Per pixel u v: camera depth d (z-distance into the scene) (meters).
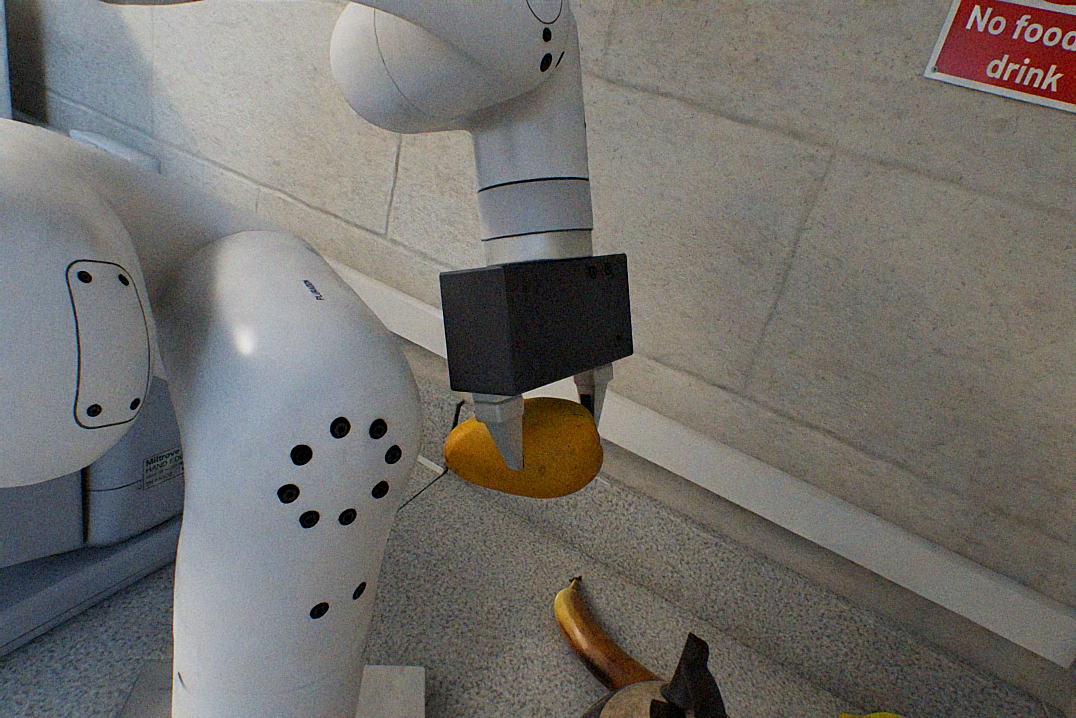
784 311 0.551
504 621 0.560
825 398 0.551
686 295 0.586
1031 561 0.509
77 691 0.407
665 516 0.624
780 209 0.534
